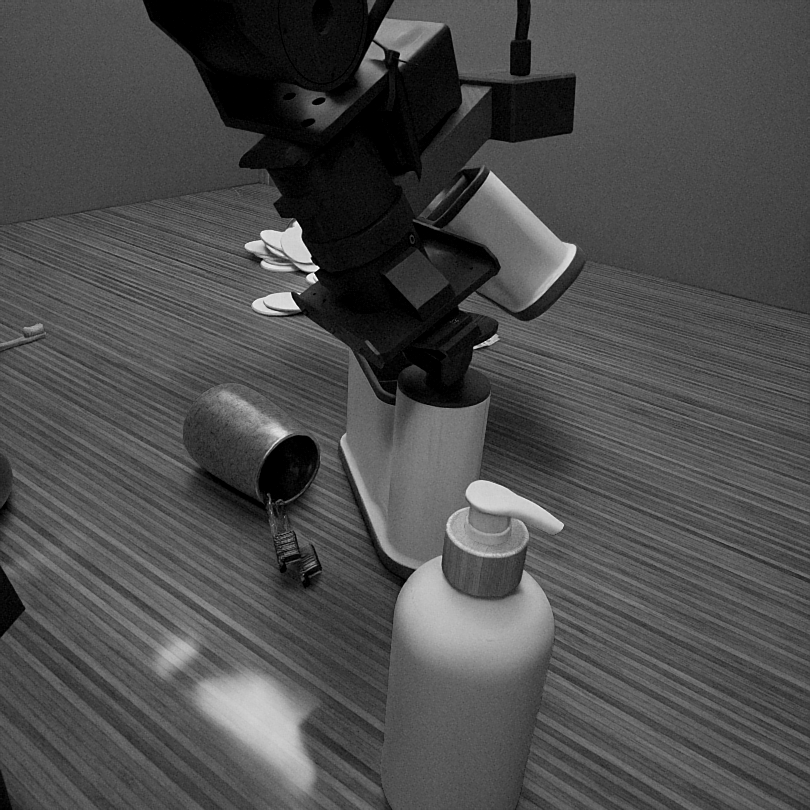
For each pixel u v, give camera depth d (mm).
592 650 500
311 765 410
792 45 1039
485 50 1309
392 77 362
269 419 592
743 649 510
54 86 1268
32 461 652
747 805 407
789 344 1031
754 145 1111
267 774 403
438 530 525
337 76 334
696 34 1105
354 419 642
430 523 522
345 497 636
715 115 1128
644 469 711
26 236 1230
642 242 1264
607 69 1198
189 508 608
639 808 401
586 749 431
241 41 314
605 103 1219
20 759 401
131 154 1429
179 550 561
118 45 1335
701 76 1121
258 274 1140
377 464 581
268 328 954
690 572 579
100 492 619
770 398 871
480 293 753
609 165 1251
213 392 621
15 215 1289
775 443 775
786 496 686
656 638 514
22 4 1185
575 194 1304
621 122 1214
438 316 400
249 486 580
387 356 394
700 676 486
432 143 413
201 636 487
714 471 716
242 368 845
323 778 404
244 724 430
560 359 930
